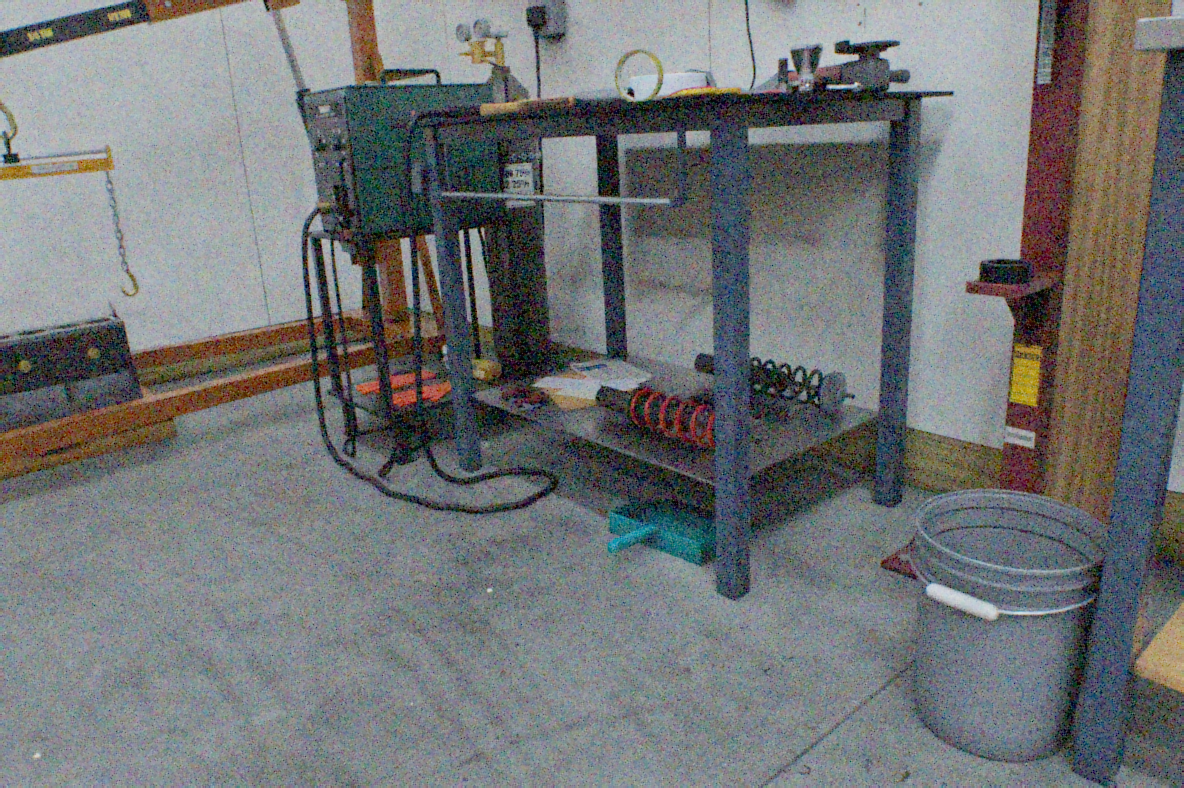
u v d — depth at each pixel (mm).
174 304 3150
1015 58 1551
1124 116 1438
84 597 1642
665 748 1162
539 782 1113
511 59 2685
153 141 3000
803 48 1464
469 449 2146
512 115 1584
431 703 1283
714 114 1295
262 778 1142
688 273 2315
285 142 3308
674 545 1678
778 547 1697
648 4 2199
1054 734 1086
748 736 1176
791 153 1974
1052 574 992
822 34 1841
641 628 1448
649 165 2332
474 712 1258
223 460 2344
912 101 1593
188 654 1438
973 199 1674
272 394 2950
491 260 2512
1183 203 839
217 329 3271
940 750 1125
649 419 1737
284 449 2404
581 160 2542
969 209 1684
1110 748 1024
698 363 2092
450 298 2029
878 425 1810
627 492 1995
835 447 2076
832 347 2013
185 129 3062
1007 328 1681
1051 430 1661
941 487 1878
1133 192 1455
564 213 2661
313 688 1332
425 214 2199
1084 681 1241
